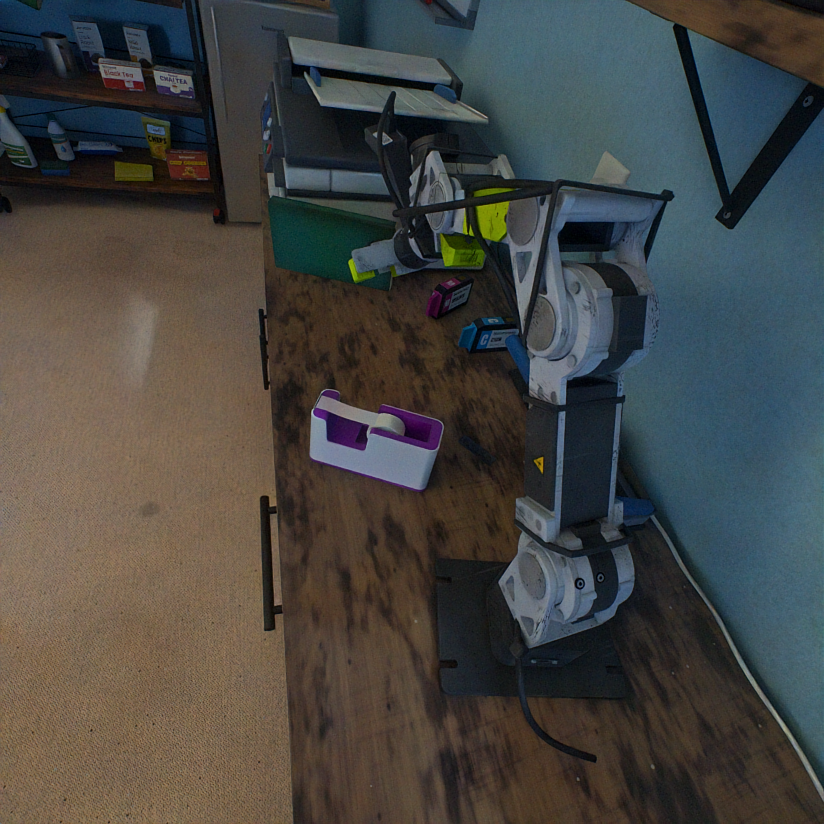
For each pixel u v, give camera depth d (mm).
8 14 1897
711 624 519
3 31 1896
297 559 489
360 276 590
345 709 410
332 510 532
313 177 700
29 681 990
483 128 1035
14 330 1592
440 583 488
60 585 1113
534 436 362
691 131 538
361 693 420
